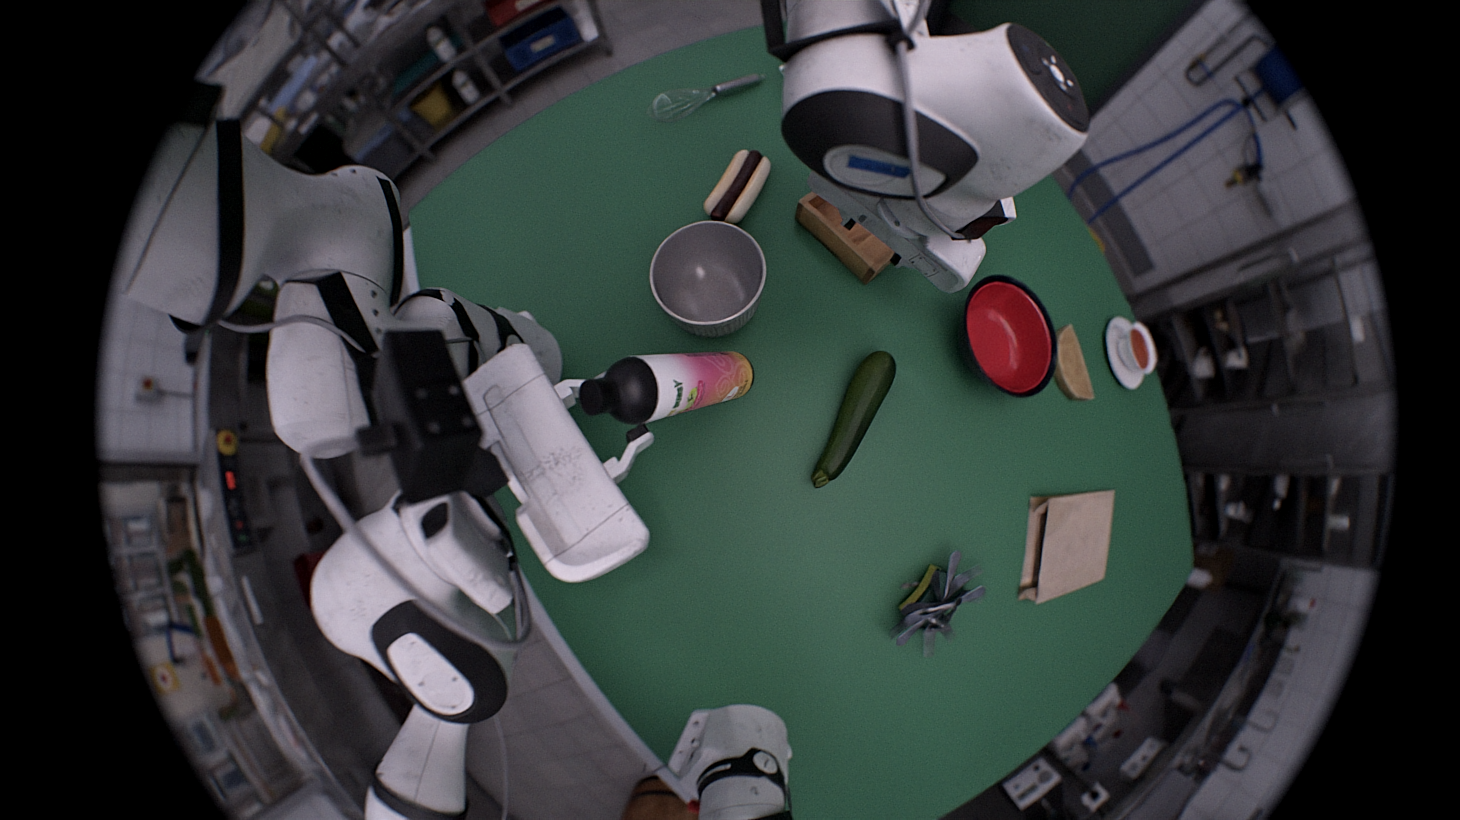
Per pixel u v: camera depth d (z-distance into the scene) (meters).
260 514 0.642
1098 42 0.592
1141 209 0.961
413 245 0.522
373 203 0.166
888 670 0.483
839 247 0.488
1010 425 0.506
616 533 0.240
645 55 1.405
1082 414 0.508
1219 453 0.744
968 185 0.178
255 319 0.699
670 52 0.549
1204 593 1.029
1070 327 0.489
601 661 0.483
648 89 0.541
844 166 0.175
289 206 0.082
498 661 0.199
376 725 0.848
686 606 0.489
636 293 0.514
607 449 0.501
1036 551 0.494
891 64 0.117
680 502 0.498
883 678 0.482
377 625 0.150
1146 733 0.732
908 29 0.096
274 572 0.732
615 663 0.483
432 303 0.274
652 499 0.498
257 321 0.713
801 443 0.503
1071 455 0.503
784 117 0.160
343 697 0.772
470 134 1.379
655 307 0.513
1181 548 0.491
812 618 0.489
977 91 0.110
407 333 0.120
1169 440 0.506
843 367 0.509
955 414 0.506
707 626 0.488
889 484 0.500
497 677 0.191
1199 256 0.760
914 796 0.463
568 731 1.209
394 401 0.108
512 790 1.170
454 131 1.384
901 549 0.495
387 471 1.270
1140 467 0.502
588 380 0.238
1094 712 0.840
